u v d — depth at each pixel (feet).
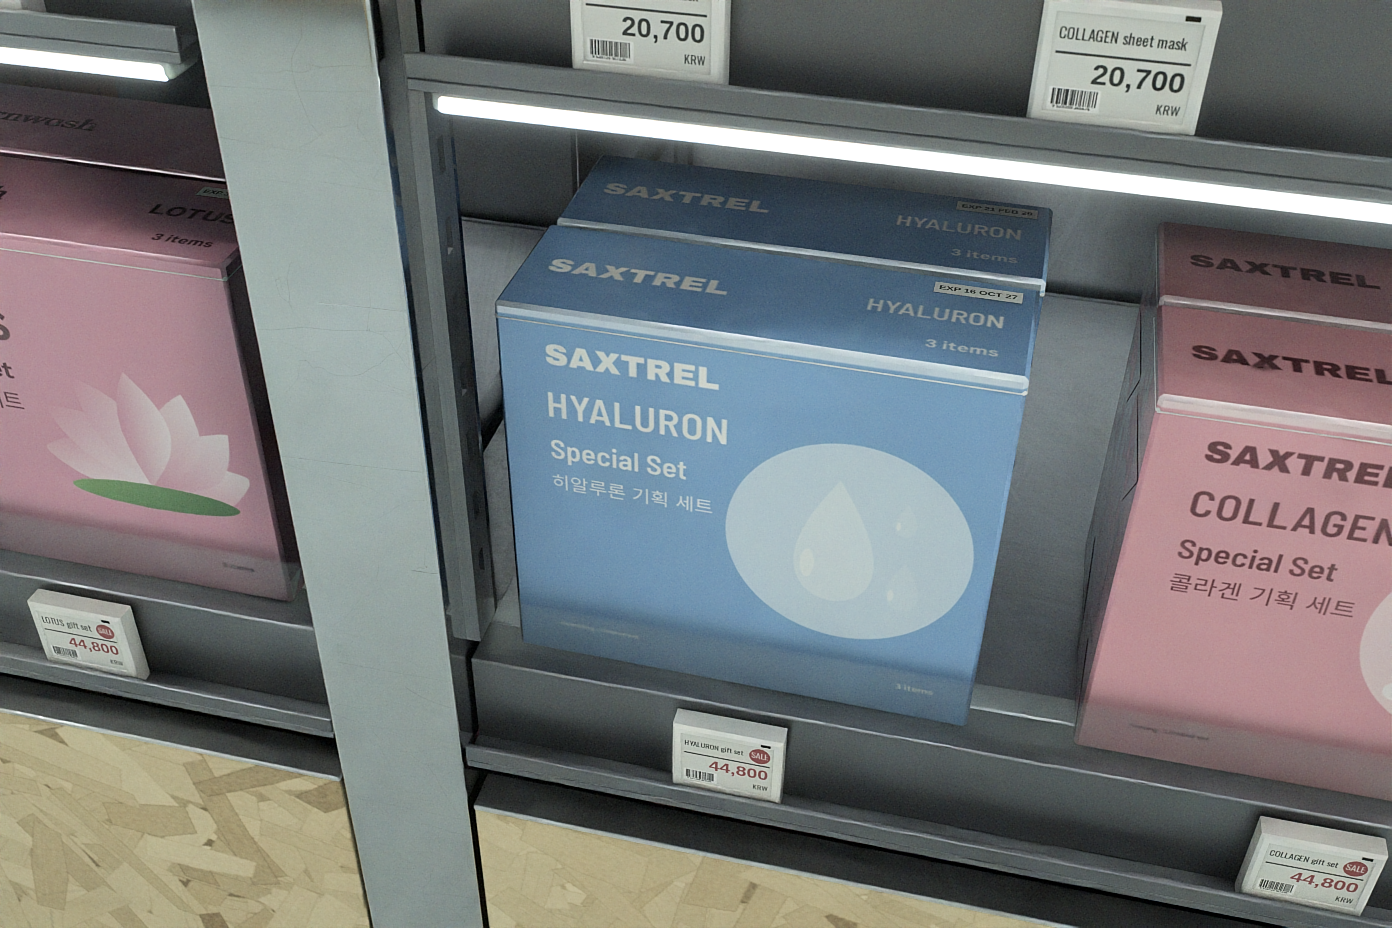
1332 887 1.854
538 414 1.806
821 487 1.765
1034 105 1.347
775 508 1.802
